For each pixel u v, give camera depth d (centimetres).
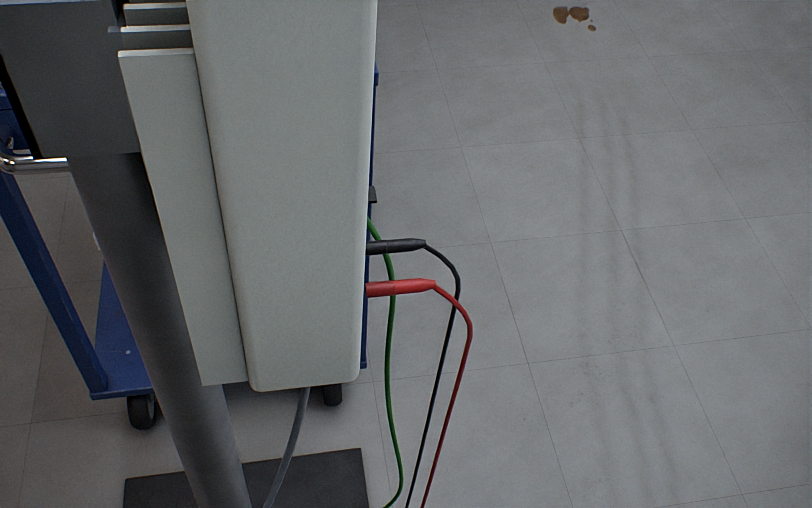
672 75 210.1
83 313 149.8
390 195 174.9
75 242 161.0
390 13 221.7
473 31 218.3
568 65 210.4
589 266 164.7
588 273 163.4
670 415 142.6
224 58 30.7
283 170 35.9
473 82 203.3
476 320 153.9
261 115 33.2
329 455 132.5
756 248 170.7
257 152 34.8
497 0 229.2
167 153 34.9
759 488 134.3
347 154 35.8
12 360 142.3
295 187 36.9
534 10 226.9
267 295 43.0
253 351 47.1
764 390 147.2
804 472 136.7
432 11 223.6
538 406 142.2
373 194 55.6
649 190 180.7
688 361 150.5
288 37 30.5
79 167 46.7
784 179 185.8
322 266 41.9
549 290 159.9
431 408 72.5
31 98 40.9
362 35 31.0
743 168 187.5
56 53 39.1
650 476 134.6
